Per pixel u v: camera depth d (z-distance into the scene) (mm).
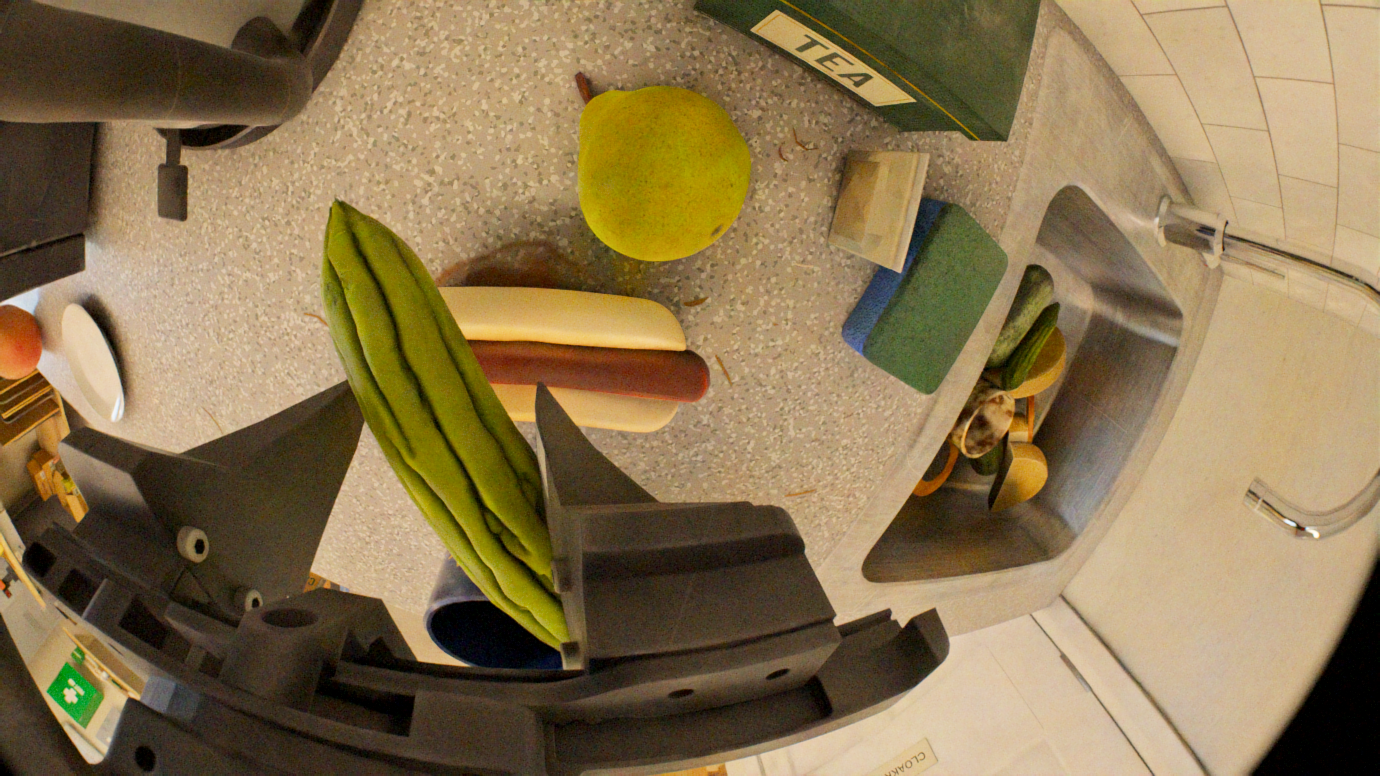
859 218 200
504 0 192
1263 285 208
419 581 270
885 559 342
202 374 222
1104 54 208
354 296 95
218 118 91
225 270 209
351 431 104
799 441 258
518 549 96
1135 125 225
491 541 95
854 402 255
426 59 196
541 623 98
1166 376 313
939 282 206
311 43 171
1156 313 342
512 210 216
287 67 115
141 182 189
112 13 66
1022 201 230
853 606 308
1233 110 120
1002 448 446
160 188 157
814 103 213
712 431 251
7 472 668
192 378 222
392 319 99
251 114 103
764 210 224
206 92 80
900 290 209
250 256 209
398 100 199
